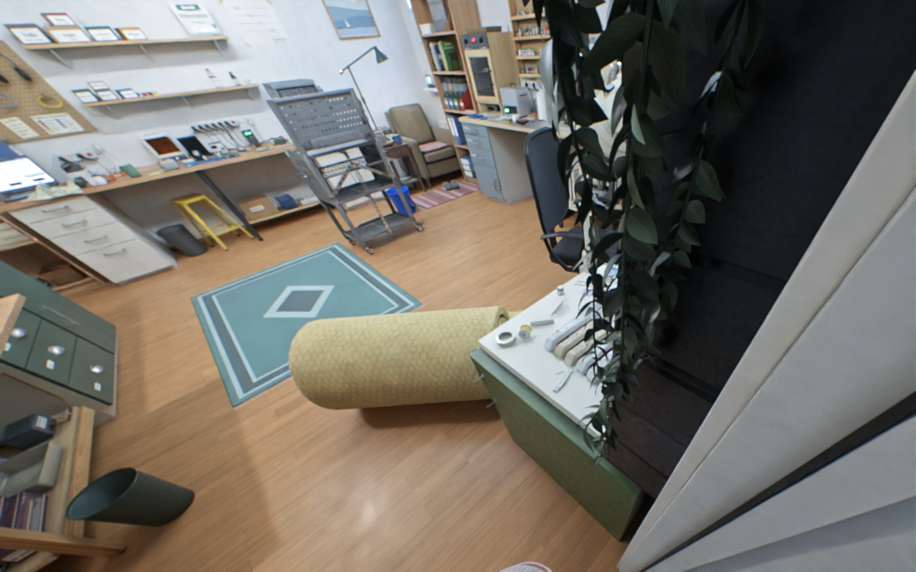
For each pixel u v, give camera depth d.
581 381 0.857
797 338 0.133
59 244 2.514
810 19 0.128
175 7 2.625
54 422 1.535
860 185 0.091
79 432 1.538
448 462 1.488
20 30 2.213
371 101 3.899
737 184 0.183
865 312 0.105
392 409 1.724
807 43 0.132
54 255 2.810
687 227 0.205
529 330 0.973
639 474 0.603
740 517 0.230
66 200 2.443
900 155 0.082
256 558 1.248
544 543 1.228
